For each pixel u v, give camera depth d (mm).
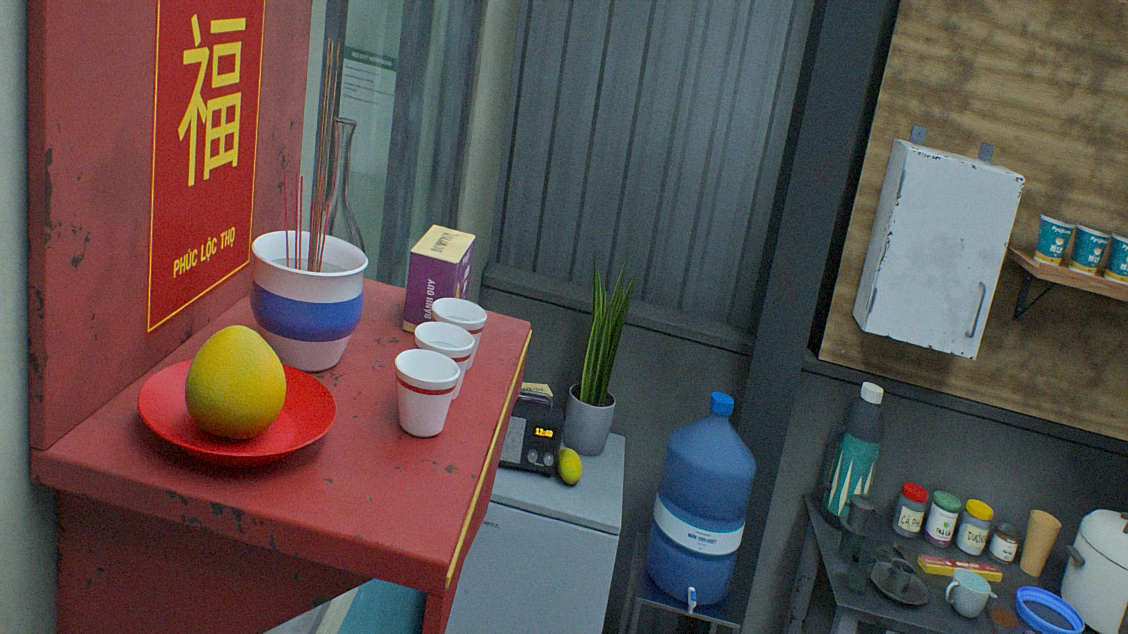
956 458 2803
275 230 955
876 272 2555
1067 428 2746
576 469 2476
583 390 2651
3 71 520
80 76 572
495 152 2658
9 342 566
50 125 550
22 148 548
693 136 2756
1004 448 2781
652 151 2783
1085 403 2723
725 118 2716
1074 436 2747
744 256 2850
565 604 2449
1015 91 2528
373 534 602
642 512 2947
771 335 2645
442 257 893
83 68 574
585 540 2397
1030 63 2507
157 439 644
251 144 856
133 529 643
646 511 2945
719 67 2696
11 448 585
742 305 2899
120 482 600
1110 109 2516
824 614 2974
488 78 2304
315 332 758
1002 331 2694
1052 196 2587
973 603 2407
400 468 682
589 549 2402
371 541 595
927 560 2624
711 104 2724
